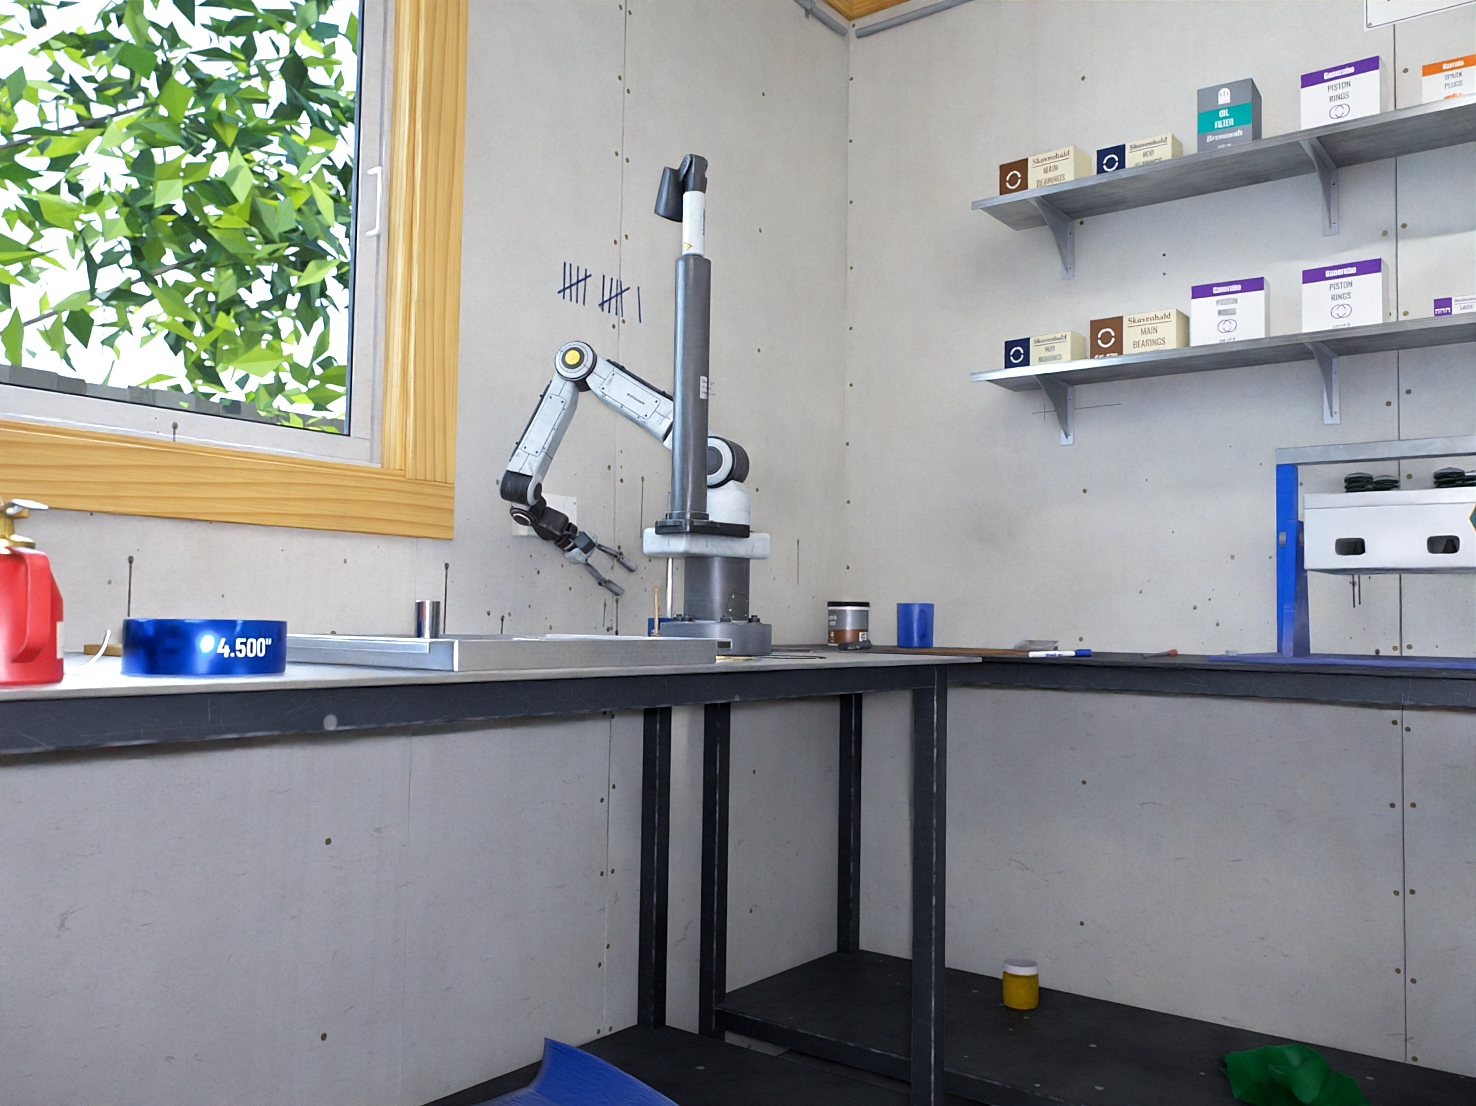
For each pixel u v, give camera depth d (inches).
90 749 59.82
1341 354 88.43
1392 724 86.04
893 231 113.36
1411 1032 84.37
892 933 109.69
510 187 82.44
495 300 81.20
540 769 83.69
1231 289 88.40
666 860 88.97
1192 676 72.19
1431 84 81.66
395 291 75.44
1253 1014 90.70
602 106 89.80
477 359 79.87
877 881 110.91
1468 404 84.17
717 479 71.25
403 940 74.39
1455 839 83.34
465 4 78.63
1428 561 69.28
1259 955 90.65
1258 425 92.60
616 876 89.54
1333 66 90.62
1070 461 101.64
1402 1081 79.45
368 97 75.59
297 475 68.34
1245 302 87.81
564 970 85.16
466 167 79.42
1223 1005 92.03
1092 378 98.47
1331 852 88.02
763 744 104.40
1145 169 89.94
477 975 78.95
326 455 72.82
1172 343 90.30
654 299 94.08
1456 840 83.30
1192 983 93.50
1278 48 93.09
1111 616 98.84
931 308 110.48
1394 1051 84.94
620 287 90.95
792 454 108.67
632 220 92.22
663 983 88.47
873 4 115.11
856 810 109.55
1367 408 88.05
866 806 112.02
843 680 66.43
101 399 62.46
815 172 112.46
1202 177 92.11
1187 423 95.88
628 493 91.32
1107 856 98.04
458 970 77.72
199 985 64.04
